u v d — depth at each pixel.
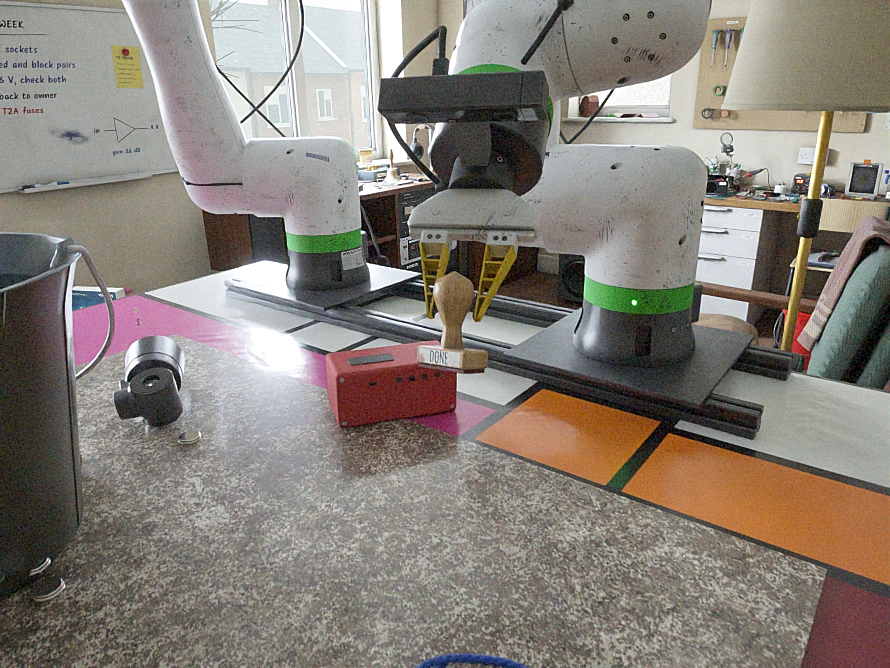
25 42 2.014
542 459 0.632
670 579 0.466
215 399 0.770
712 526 0.526
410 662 0.401
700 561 0.483
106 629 0.429
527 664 0.398
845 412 0.708
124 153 2.353
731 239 3.273
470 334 0.886
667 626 0.424
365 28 3.462
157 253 2.556
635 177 0.697
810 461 0.615
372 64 3.529
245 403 0.758
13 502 0.441
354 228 1.094
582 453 0.641
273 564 0.491
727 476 0.595
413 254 3.147
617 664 0.396
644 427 0.688
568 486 0.582
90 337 0.996
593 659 0.400
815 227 1.082
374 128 3.661
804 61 0.900
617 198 0.703
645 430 0.682
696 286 0.830
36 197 2.152
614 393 0.742
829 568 0.474
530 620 0.432
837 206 2.869
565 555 0.494
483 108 0.442
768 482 0.584
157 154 2.457
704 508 0.550
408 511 0.552
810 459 0.618
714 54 3.585
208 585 0.470
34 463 0.453
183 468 0.624
